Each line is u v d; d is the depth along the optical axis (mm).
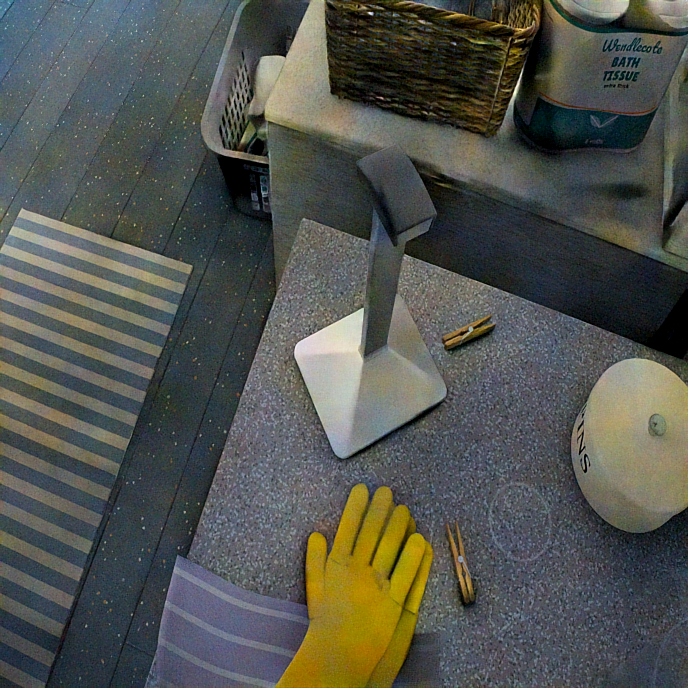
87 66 2274
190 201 2041
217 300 1900
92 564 1578
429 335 817
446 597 688
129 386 1769
